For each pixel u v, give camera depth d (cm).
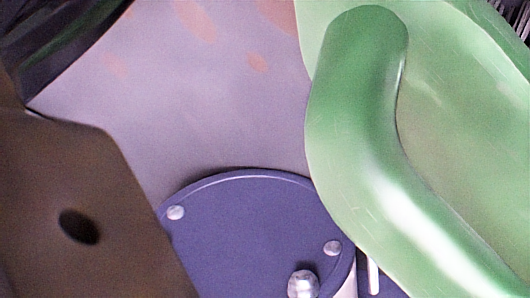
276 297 43.3
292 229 45.6
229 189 47.0
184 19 44.4
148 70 46.4
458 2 36.2
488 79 37.3
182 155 48.8
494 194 40.1
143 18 44.9
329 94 35.4
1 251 6.8
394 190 34.5
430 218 34.9
